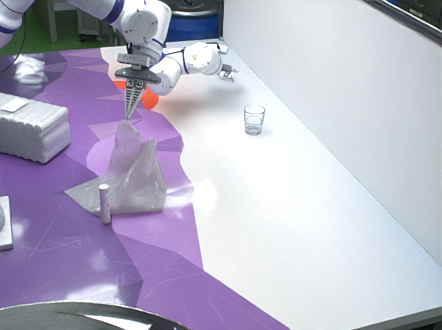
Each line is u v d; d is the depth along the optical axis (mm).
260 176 1938
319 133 2157
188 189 1855
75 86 2448
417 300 1489
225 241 1648
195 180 1899
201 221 1720
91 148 2035
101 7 1520
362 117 1870
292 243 1655
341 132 2006
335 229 1719
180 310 1421
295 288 1504
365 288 1517
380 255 1630
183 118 2255
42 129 1870
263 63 2552
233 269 1553
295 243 1656
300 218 1755
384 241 1683
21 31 5083
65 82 2476
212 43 2286
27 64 2614
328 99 2059
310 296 1482
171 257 1581
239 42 2785
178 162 1986
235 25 2804
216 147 2083
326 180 1937
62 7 5631
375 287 1521
